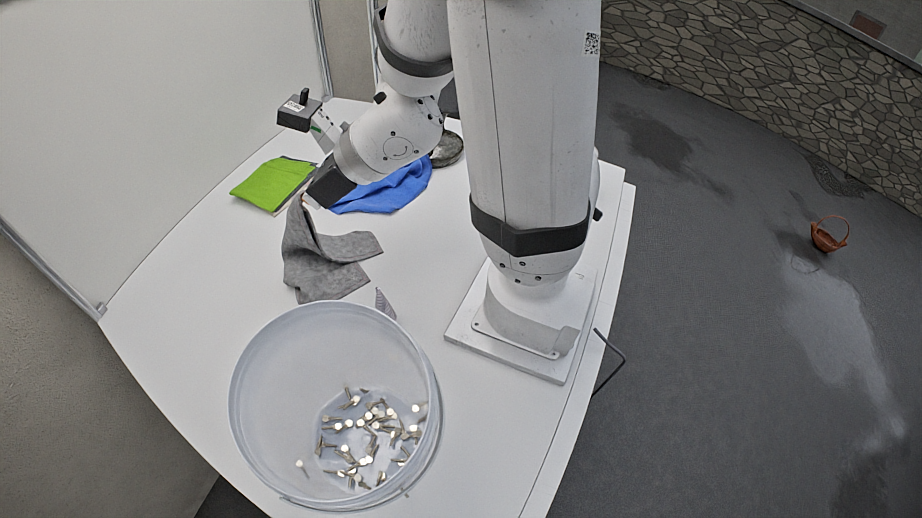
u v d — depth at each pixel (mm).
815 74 2329
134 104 465
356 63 1152
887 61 1726
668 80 3442
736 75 2928
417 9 241
